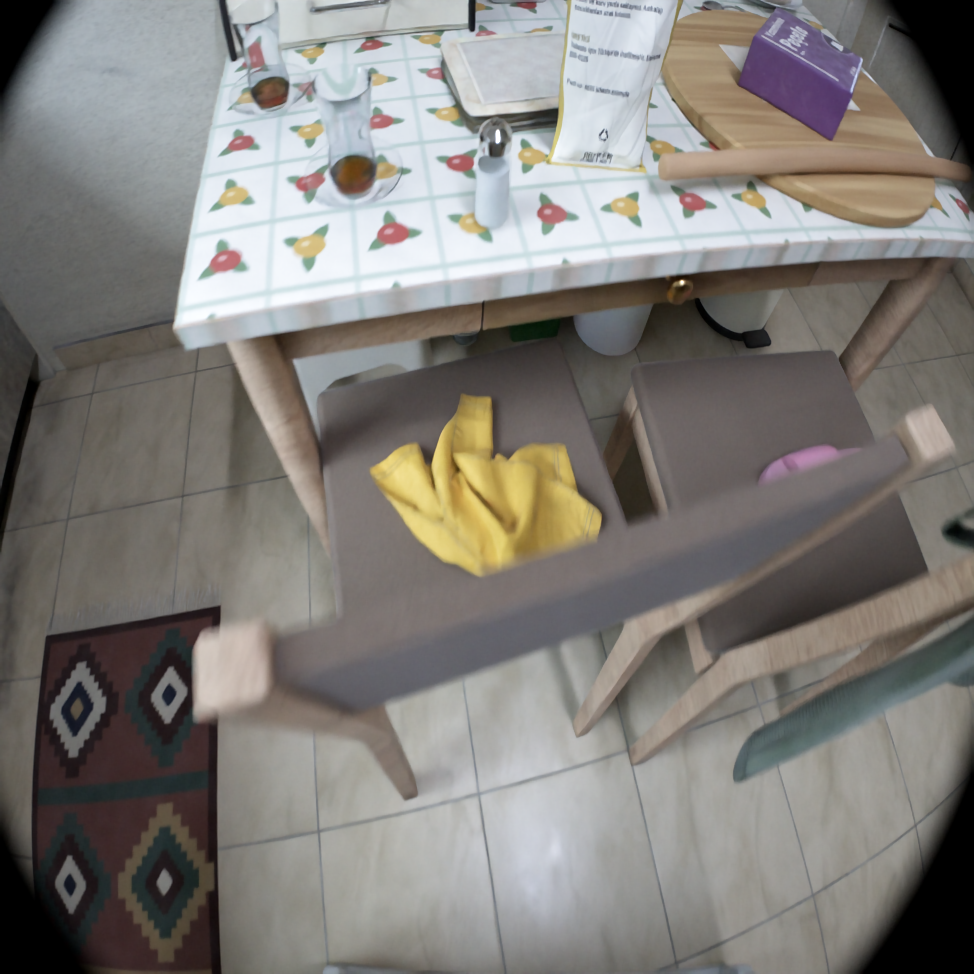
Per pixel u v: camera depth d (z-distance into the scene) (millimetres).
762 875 901
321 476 740
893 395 1436
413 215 525
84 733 958
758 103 634
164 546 1151
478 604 206
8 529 1145
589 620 321
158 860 872
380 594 651
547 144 591
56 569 1110
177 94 948
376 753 629
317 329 554
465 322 594
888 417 1398
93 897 826
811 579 678
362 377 1381
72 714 971
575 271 508
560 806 956
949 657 277
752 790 970
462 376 807
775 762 483
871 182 576
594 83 499
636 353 1455
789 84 605
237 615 1091
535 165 571
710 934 858
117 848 872
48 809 884
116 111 932
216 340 473
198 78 938
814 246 546
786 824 940
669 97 659
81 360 1351
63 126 913
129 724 974
